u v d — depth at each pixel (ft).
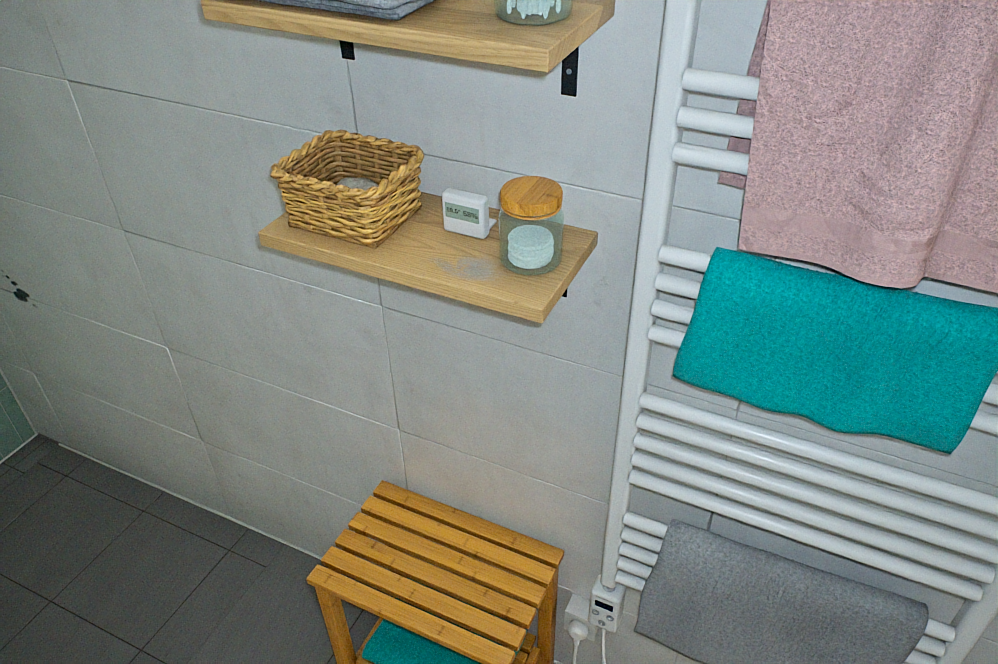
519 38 2.403
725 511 3.616
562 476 4.461
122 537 6.706
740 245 2.736
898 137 2.256
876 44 2.179
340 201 3.168
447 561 4.733
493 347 4.089
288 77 3.637
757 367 3.019
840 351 2.804
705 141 2.926
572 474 4.411
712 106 2.837
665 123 2.659
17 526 6.826
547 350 3.926
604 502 4.437
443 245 3.299
